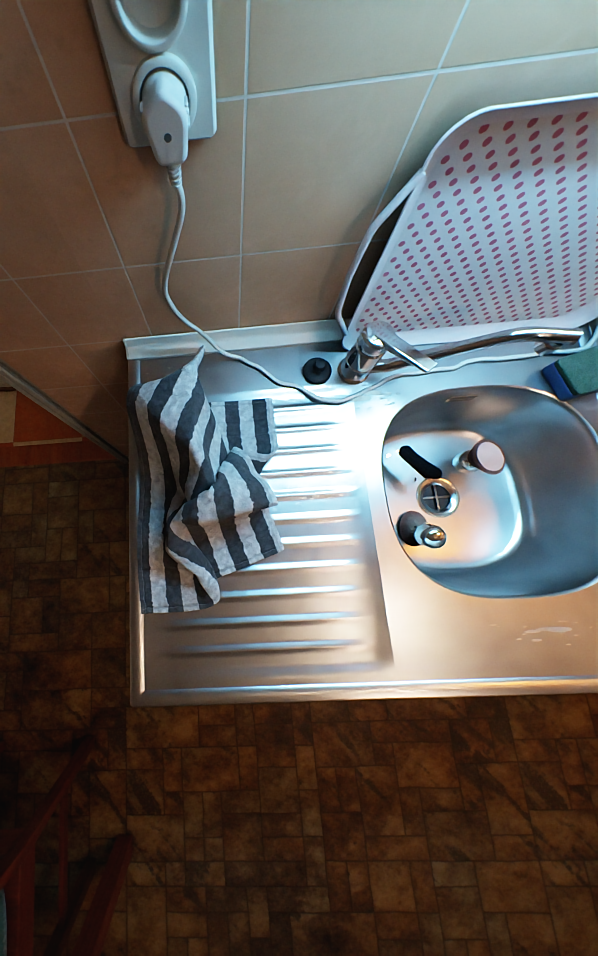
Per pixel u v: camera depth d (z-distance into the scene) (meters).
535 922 1.040
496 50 0.248
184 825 1.157
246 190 0.338
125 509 1.400
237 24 0.228
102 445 1.159
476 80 0.265
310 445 0.544
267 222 0.374
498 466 0.580
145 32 0.224
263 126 0.286
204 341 0.574
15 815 1.198
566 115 0.288
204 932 1.092
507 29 0.238
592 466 0.522
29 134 0.282
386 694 0.457
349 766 1.159
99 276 0.436
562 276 0.457
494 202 0.356
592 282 0.470
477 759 1.137
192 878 1.124
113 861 1.063
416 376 0.551
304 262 0.432
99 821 1.177
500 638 0.465
